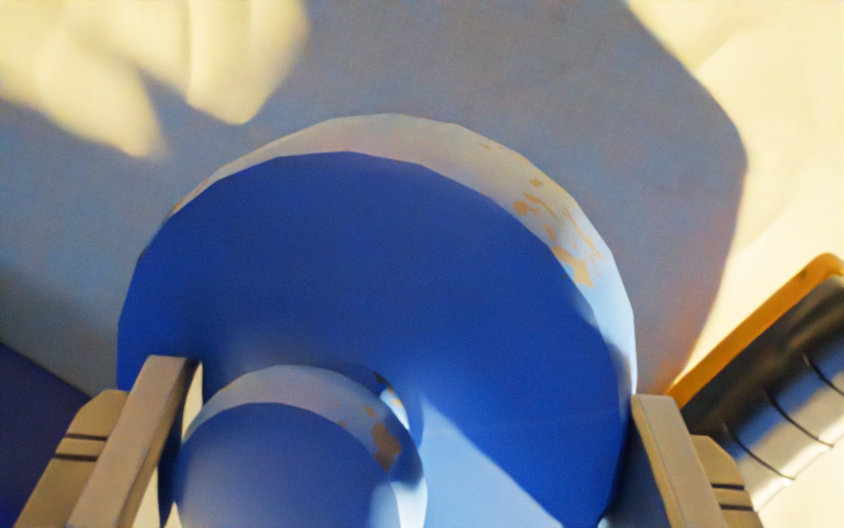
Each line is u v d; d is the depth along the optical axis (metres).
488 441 0.128
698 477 0.115
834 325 0.237
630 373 0.131
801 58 0.261
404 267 0.124
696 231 0.278
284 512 0.109
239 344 0.133
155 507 0.110
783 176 0.273
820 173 0.272
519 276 0.121
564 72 0.263
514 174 0.130
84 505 0.101
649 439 0.122
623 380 0.124
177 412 0.118
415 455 0.111
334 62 0.263
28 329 0.291
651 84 0.264
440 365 0.126
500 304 0.122
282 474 0.107
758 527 0.114
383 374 0.128
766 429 0.248
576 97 0.265
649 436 0.122
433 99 0.266
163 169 0.274
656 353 0.292
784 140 0.269
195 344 0.135
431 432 0.130
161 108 0.268
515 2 0.257
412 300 0.125
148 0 0.258
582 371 0.122
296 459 0.106
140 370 0.139
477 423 0.128
